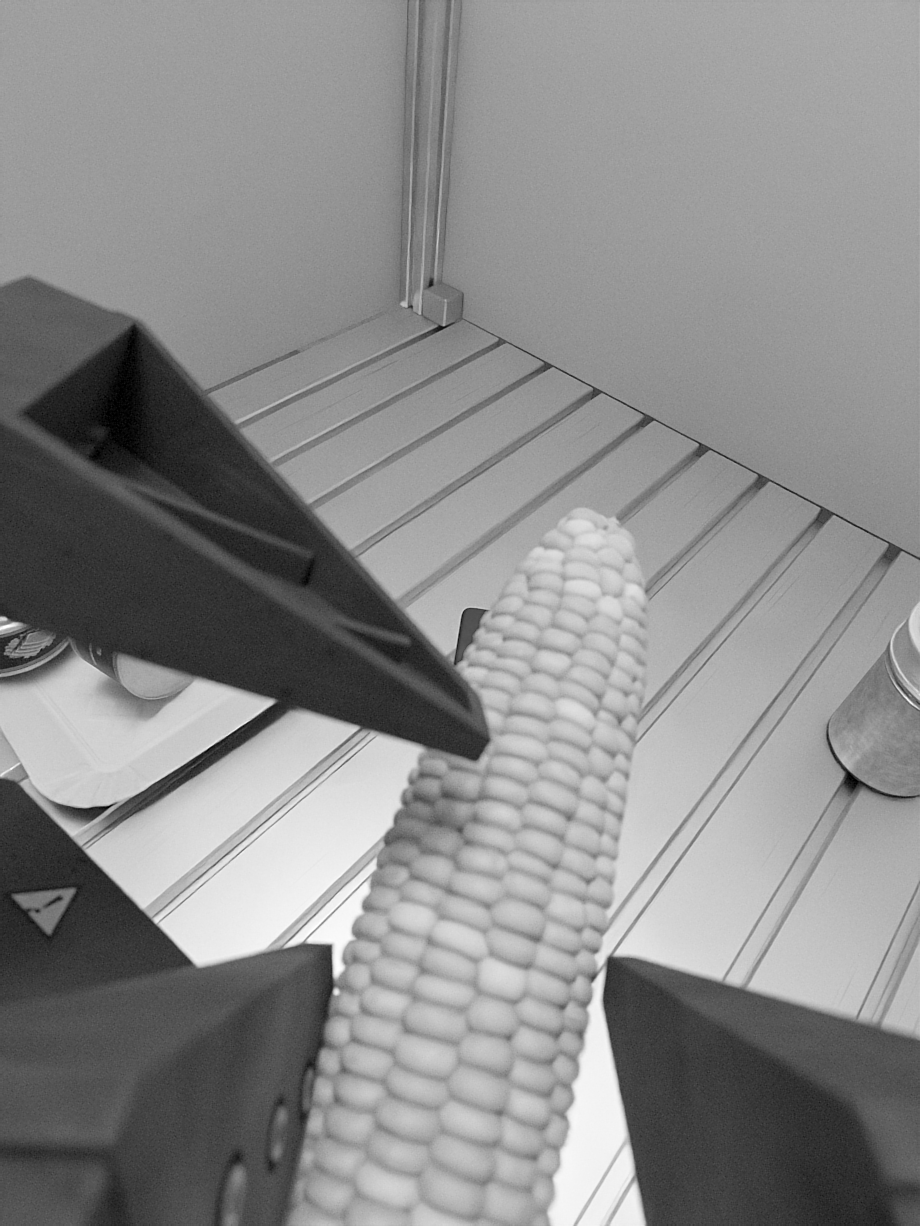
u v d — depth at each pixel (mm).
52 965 152
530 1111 116
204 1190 68
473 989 122
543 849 131
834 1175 55
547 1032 122
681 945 372
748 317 565
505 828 133
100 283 520
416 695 106
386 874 137
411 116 632
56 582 92
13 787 183
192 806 397
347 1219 108
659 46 508
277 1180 98
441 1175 109
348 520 549
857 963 374
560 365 704
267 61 523
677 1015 93
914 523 564
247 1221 83
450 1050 117
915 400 519
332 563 126
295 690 103
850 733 436
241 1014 77
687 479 615
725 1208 75
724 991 100
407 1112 112
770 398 587
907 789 429
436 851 133
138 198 508
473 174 657
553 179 610
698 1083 85
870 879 403
